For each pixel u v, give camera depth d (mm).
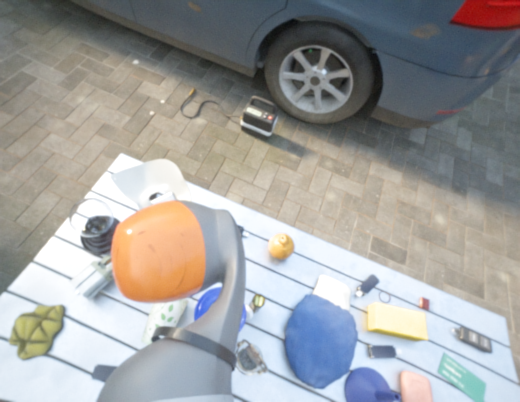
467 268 1761
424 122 1817
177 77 2162
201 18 1768
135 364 298
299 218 1767
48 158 1728
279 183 1863
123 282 351
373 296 847
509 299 1709
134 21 1997
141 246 345
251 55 1850
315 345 723
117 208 867
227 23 1728
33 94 1921
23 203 1588
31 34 2147
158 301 371
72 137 1814
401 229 1825
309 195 1850
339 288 822
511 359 823
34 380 664
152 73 2149
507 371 808
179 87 2121
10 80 1944
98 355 695
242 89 2196
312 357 714
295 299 814
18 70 1989
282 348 754
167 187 694
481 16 1379
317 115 2010
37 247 1495
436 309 855
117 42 2245
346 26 1580
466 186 2050
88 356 692
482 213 1960
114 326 727
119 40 2257
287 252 814
